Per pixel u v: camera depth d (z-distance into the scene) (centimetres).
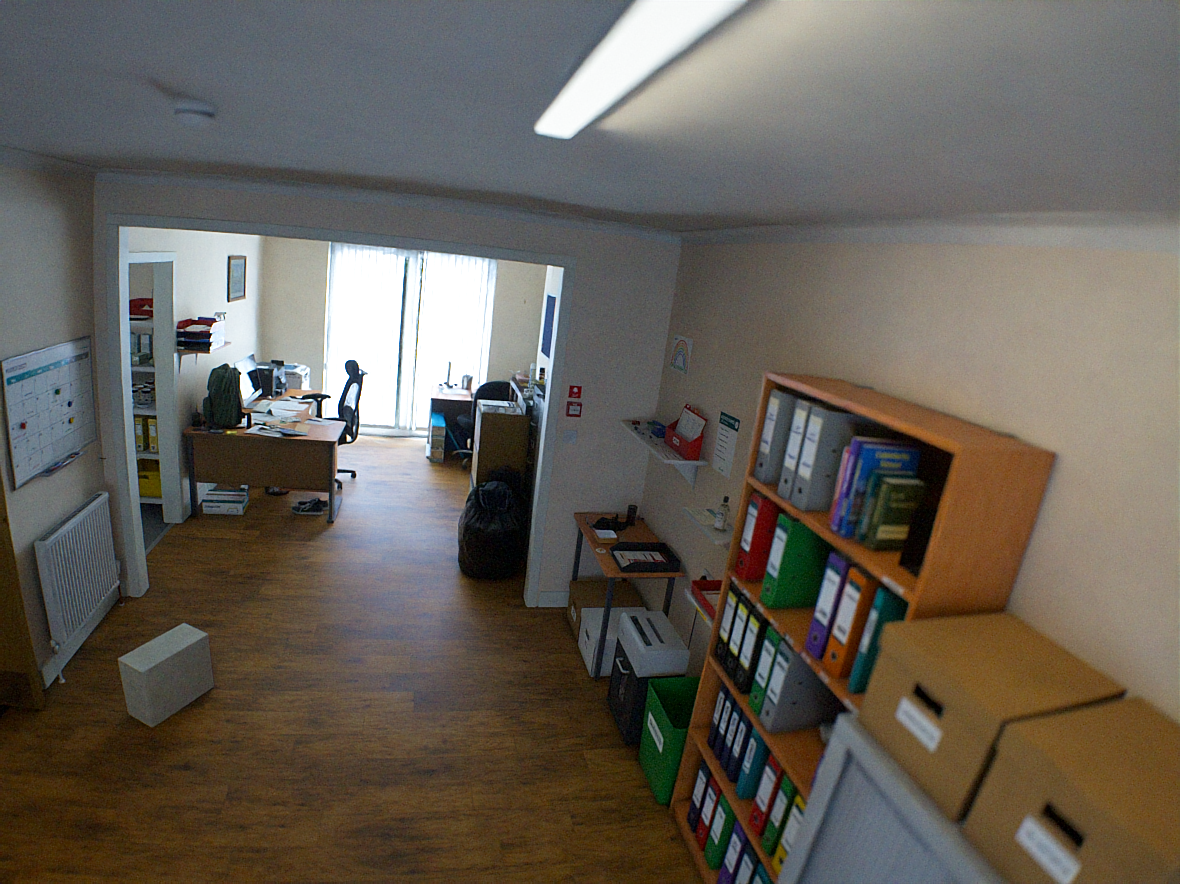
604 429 402.4
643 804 269.2
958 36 60.0
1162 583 112.0
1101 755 92.1
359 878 212.8
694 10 59.7
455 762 279.6
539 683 346.3
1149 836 74.0
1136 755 92.0
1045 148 89.9
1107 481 126.3
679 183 193.2
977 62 65.3
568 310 373.5
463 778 270.8
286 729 281.1
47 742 237.6
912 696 123.7
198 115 134.8
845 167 134.1
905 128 97.1
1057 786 88.5
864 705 137.5
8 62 97.2
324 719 292.5
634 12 64.1
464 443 722.5
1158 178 88.3
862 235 213.8
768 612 202.6
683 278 373.6
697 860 238.4
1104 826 79.3
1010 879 94.0
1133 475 120.3
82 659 295.4
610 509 419.9
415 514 551.0
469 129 149.3
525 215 351.9
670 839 251.3
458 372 759.0
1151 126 68.8
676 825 259.1
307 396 590.9
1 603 236.6
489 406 518.3
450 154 189.6
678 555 358.5
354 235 333.6
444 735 295.8
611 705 329.4
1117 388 124.9
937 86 75.8
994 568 143.2
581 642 380.7
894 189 147.5
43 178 246.9
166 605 358.6
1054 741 95.8
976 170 113.4
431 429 692.5
